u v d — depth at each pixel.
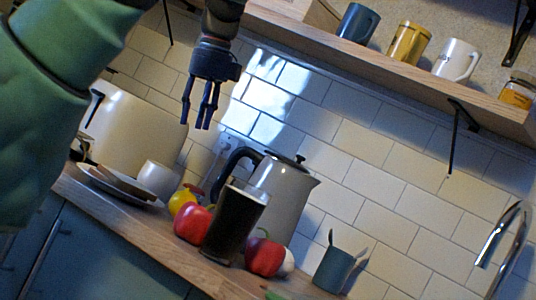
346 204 1.865
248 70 2.074
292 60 2.016
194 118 2.127
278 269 1.499
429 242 1.751
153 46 2.246
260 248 1.460
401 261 1.773
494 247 1.426
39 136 1.105
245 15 1.884
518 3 1.649
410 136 1.822
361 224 1.837
